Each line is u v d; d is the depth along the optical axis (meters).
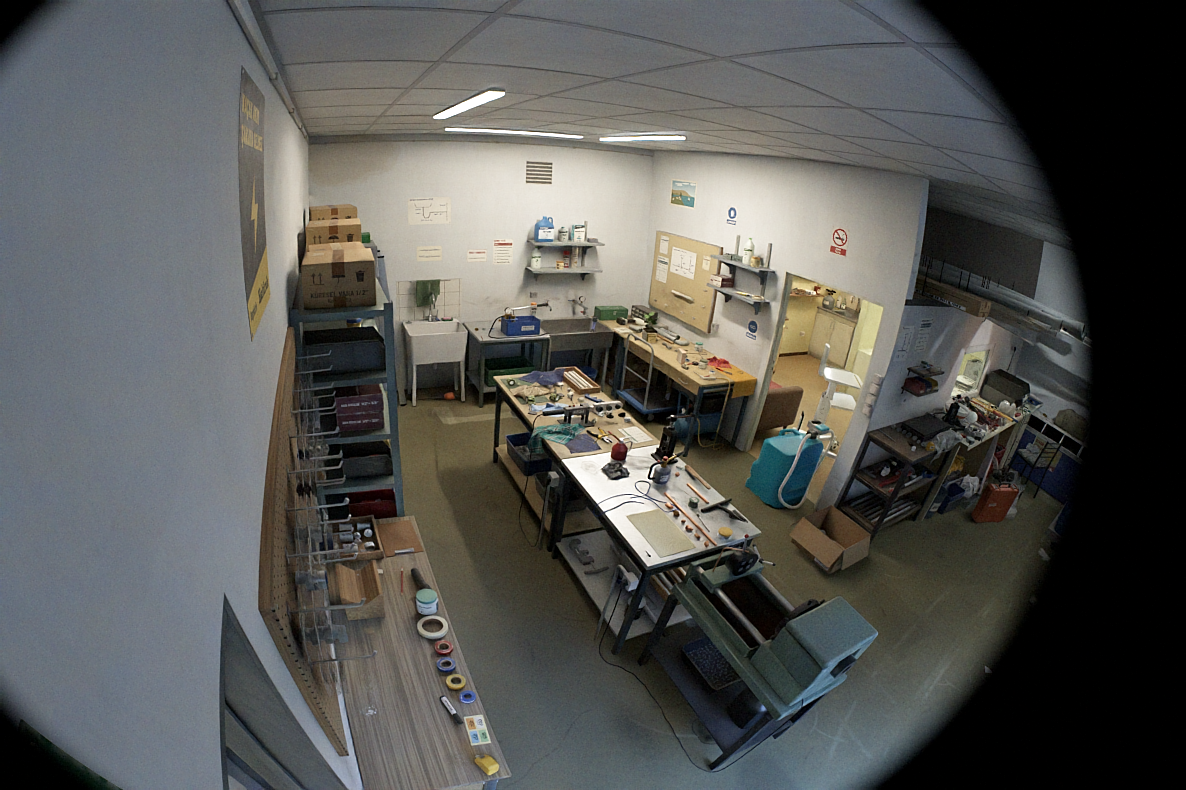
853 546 2.888
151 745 0.205
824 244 3.399
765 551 3.285
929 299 2.887
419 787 1.110
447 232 5.209
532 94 2.086
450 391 5.830
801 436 3.627
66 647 0.170
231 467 0.679
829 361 6.990
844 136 1.819
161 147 0.401
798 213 3.592
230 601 0.517
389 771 1.160
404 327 5.365
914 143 1.446
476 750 1.258
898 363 2.999
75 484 0.234
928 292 2.953
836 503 3.511
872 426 3.206
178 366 0.482
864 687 1.971
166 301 0.450
